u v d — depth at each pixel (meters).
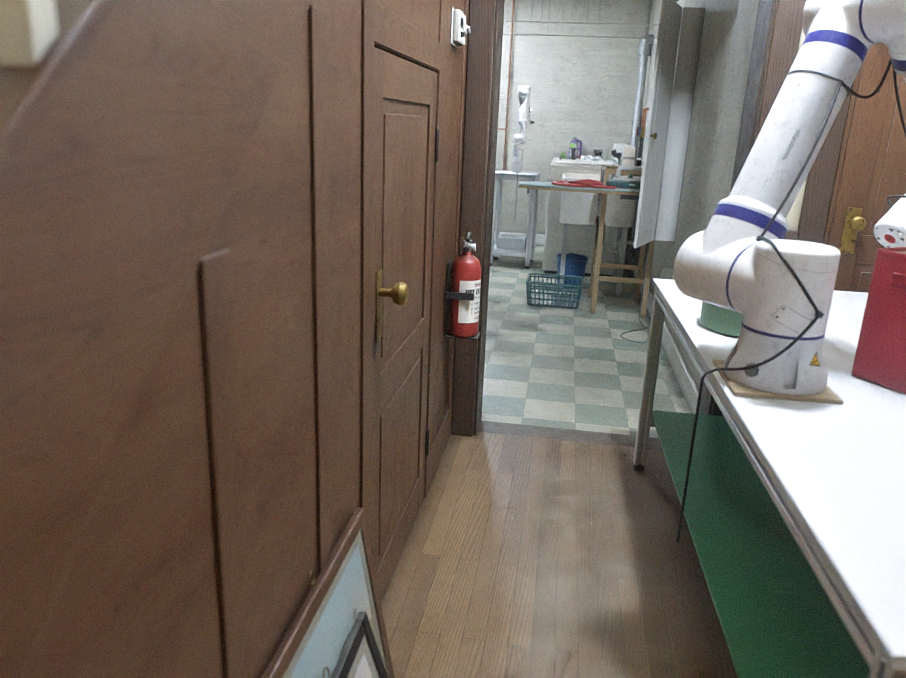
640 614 1.887
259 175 0.908
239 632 0.952
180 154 0.708
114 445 0.640
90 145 0.574
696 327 1.911
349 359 1.385
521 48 7.130
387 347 1.709
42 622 0.565
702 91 3.749
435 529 2.238
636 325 4.684
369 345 1.504
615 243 6.038
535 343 4.200
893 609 0.794
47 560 0.564
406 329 1.932
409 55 1.643
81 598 0.621
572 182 4.357
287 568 1.135
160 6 0.653
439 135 2.107
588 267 6.129
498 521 2.299
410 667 1.669
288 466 1.101
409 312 1.933
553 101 7.226
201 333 0.793
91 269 0.588
